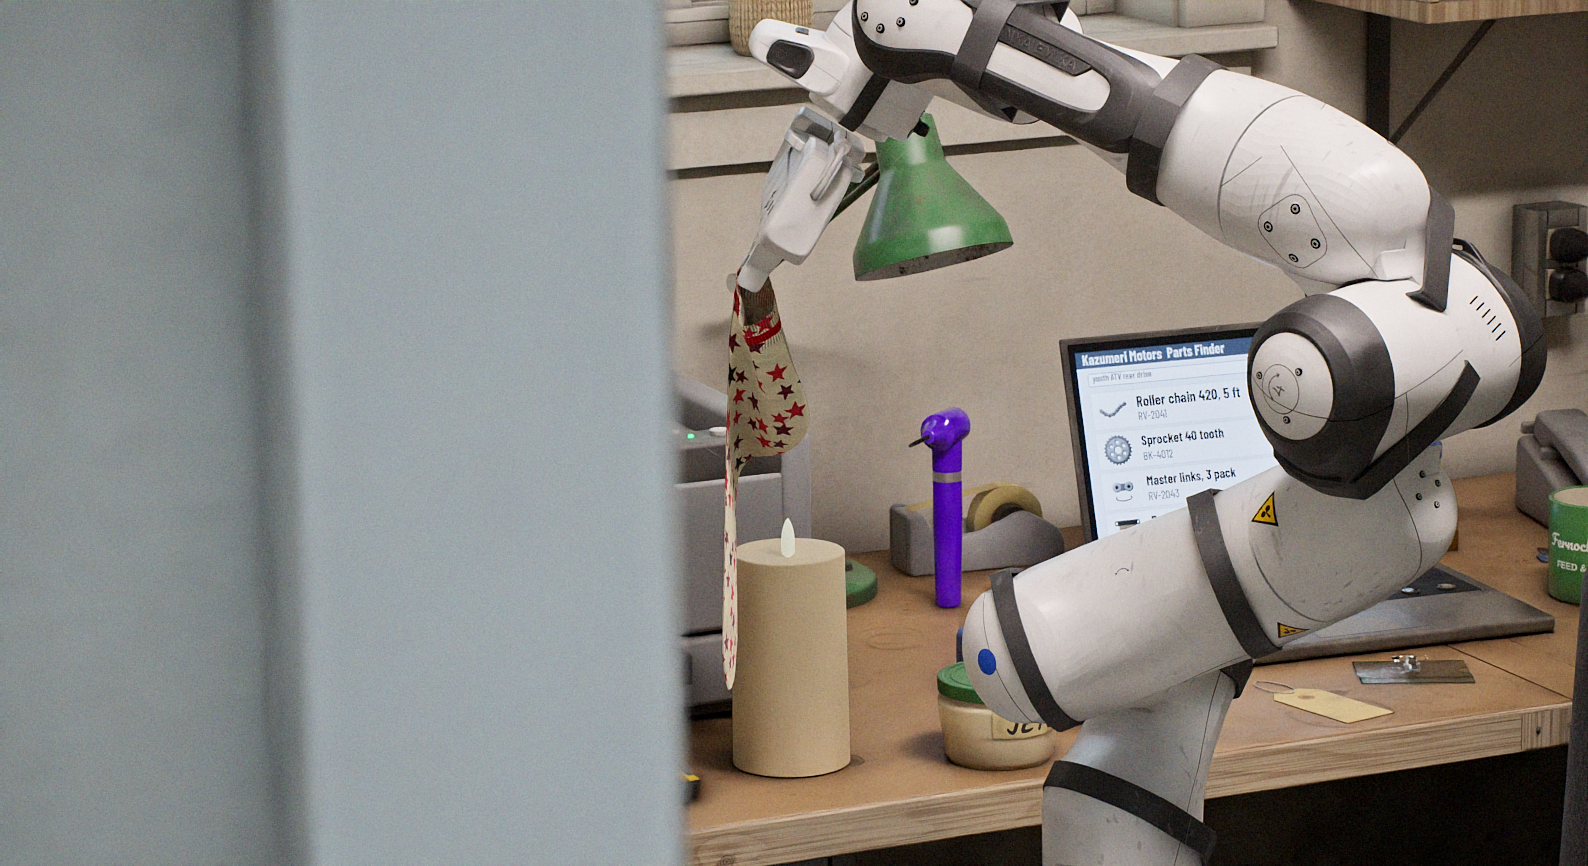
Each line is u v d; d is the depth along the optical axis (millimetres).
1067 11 3191
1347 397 2885
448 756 708
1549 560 4072
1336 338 2887
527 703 712
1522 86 4484
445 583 703
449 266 693
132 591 701
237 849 716
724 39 4253
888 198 3859
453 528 701
